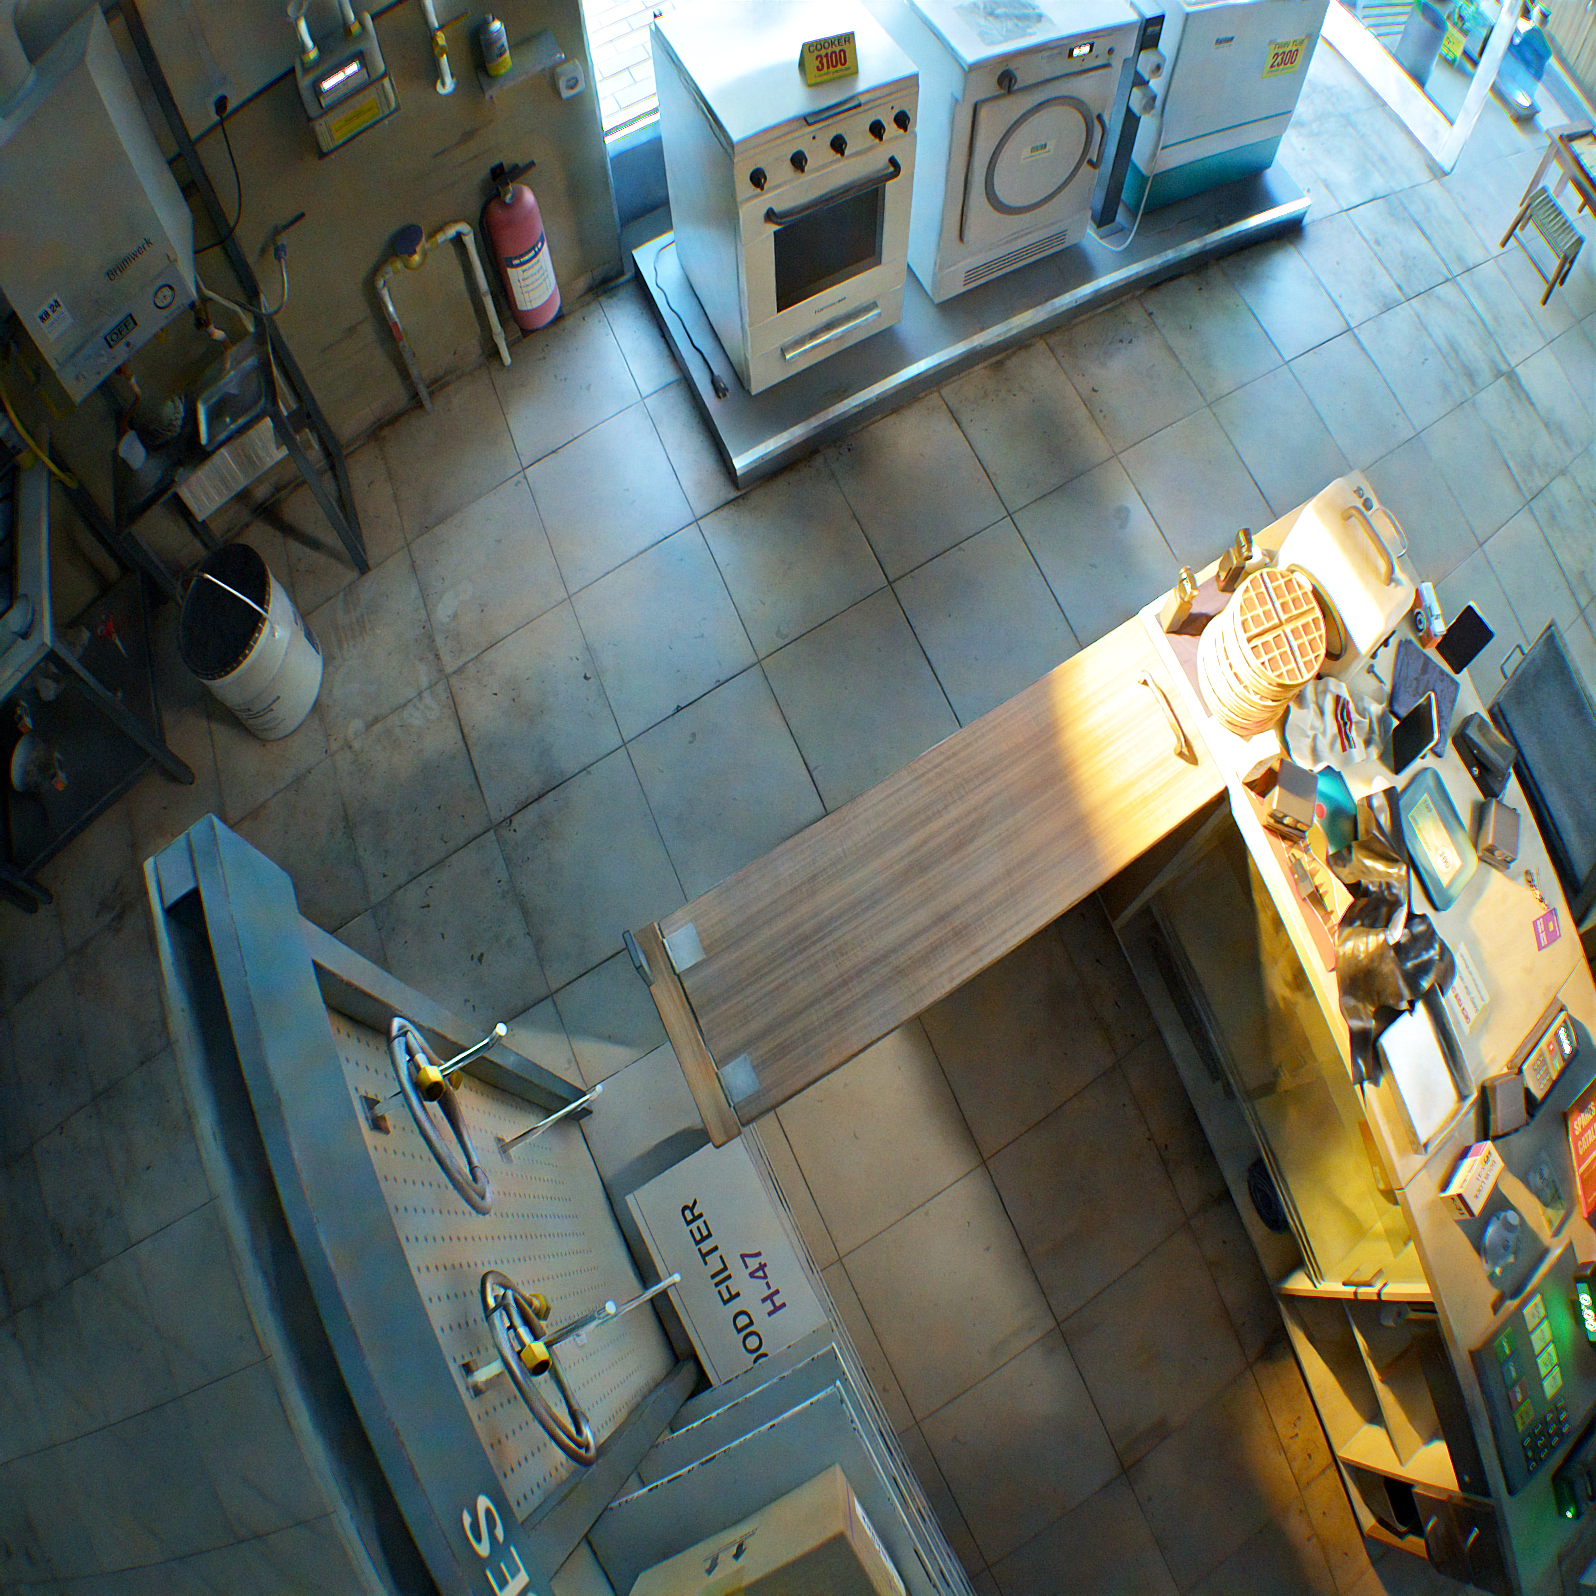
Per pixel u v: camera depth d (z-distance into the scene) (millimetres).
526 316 2867
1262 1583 2067
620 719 2753
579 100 2532
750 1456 922
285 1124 579
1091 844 1675
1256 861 1696
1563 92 3940
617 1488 968
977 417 3018
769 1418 1217
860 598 2848
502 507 2937
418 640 2821
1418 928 1559
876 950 1629
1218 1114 2352
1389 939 1542
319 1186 589
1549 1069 1497
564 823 2673
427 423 3031
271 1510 2103
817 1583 681
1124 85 2627
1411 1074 1545
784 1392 1227
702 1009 1603
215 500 2607
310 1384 547
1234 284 3208
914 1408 2265
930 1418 2257
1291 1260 2238
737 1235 1819
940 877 1661
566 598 2853
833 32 2213
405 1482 516
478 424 3024
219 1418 2170
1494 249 3390
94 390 2154
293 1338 556
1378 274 3273
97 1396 2134
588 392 3048
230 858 648
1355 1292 1786
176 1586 1970
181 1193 2356
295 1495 2126
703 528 2910
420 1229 895
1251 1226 2269
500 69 2204
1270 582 1598
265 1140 575
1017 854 1671
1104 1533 2149
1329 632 1651
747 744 2733
